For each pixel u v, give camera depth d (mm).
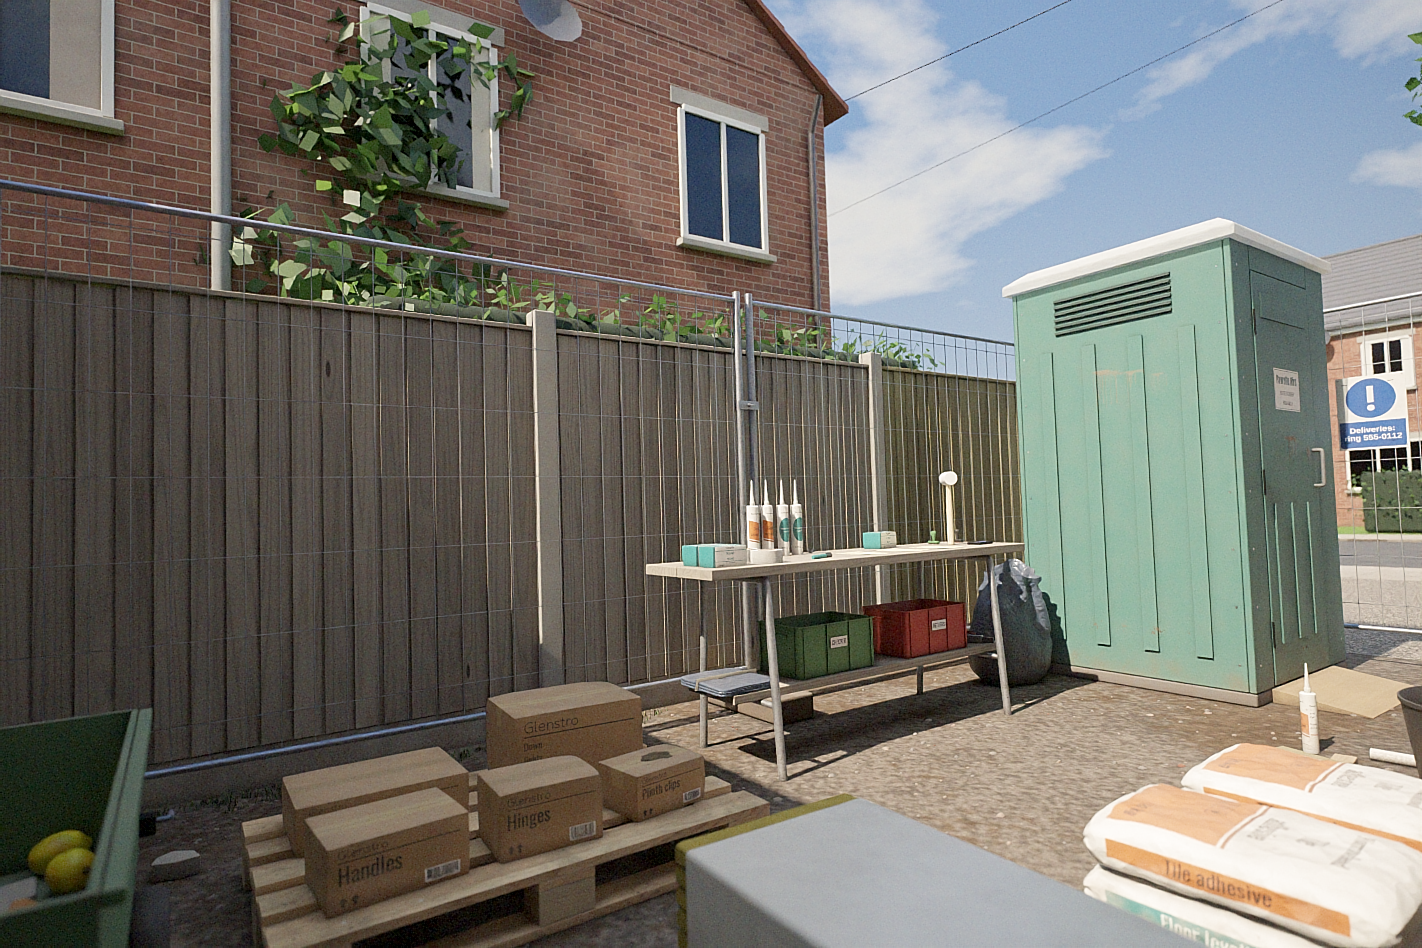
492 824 1862
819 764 2865
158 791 2640
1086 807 2390
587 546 3585
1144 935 1117
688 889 1429
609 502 3663
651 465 3807
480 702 3272
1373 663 4231
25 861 1489
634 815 2032
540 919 1752
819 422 4455
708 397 4027
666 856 2143
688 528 3910
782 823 1552
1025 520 4360
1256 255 3675
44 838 1552
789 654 2986
